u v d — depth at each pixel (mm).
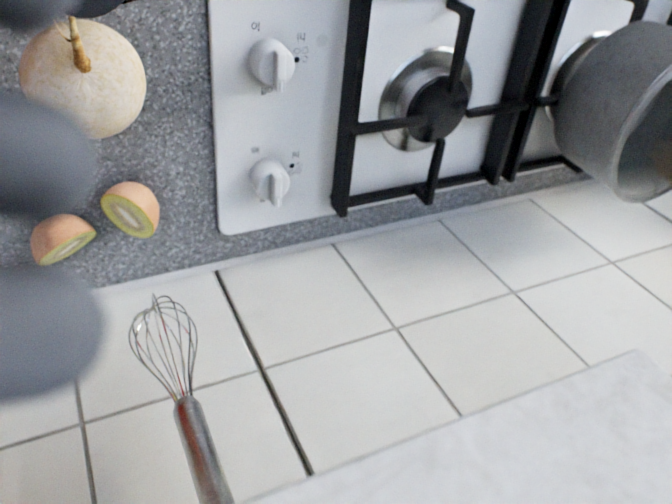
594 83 599
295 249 662
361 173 635
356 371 529
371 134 610
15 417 465
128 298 582
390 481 111
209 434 398
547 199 797
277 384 510
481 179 703
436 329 579
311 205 631
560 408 127
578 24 646
